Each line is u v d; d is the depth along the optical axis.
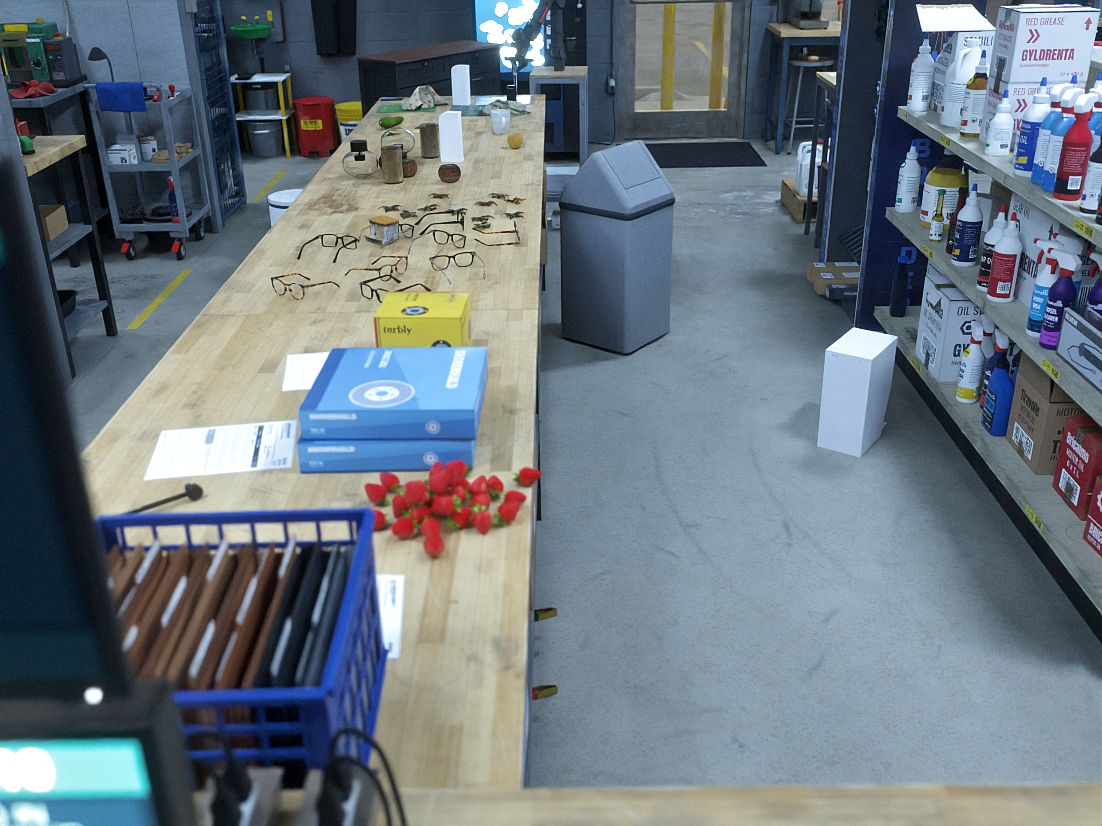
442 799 1.138
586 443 3.969
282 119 8.274
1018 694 2.700
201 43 6.739
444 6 8.294
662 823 1.104
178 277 5.797
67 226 4.759
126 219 6.058
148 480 2.104
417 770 1.394
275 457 2.179
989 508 3.505
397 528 1.873
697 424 4.093
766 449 3.901
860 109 5.189
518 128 5.181
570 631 2.962
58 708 0.664
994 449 3.506
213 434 2.278
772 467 3.779
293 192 5.629
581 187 4.528
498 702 1.508
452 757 1.414
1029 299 3.408
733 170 7.771
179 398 2.447
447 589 1.756
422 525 1.880
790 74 8.501
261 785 1.098
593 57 8.451
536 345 2.697
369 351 2.329
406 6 8.295
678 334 4.926
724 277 5.636
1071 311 2.997
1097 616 2.891
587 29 8.362
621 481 3.709
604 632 2.955
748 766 2.495
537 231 3.601
